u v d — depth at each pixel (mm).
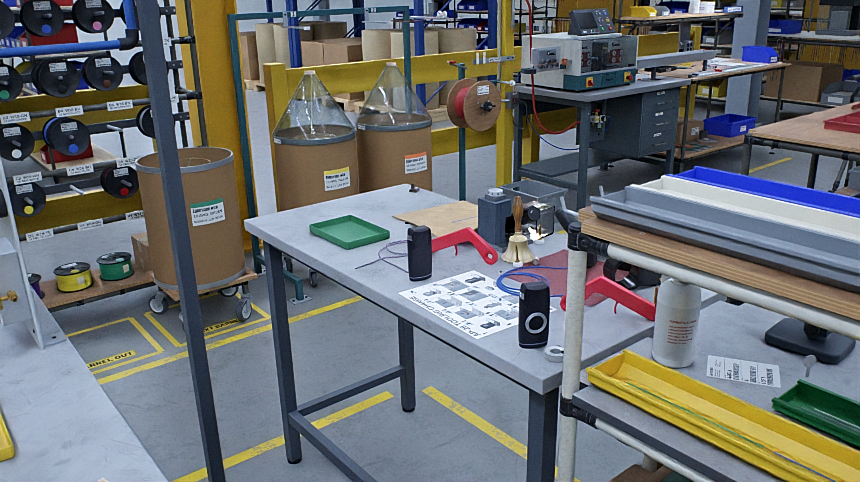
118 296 3734
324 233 1945
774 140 2525
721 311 1419
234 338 3264
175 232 1887
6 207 1294
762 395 1131
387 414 2668
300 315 3479
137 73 3390
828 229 951
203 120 3496
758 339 1306
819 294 797
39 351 1379
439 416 2650
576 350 1138
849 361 1223
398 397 2776
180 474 2356
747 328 1348
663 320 1197
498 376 2909
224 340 3247
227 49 4078
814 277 820
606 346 1357
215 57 4046
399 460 2409
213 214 3163
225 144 4216
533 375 1266
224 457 2439
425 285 1645
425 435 2540
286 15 3686
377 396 2785
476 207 2192
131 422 2644
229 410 2711
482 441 2500
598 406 1113
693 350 1210
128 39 1701
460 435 2536
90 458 1060
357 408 2709
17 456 1066
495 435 2530
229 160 3204
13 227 1298
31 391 1240
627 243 992
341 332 3303
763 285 847
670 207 1030
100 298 3400
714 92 8506
